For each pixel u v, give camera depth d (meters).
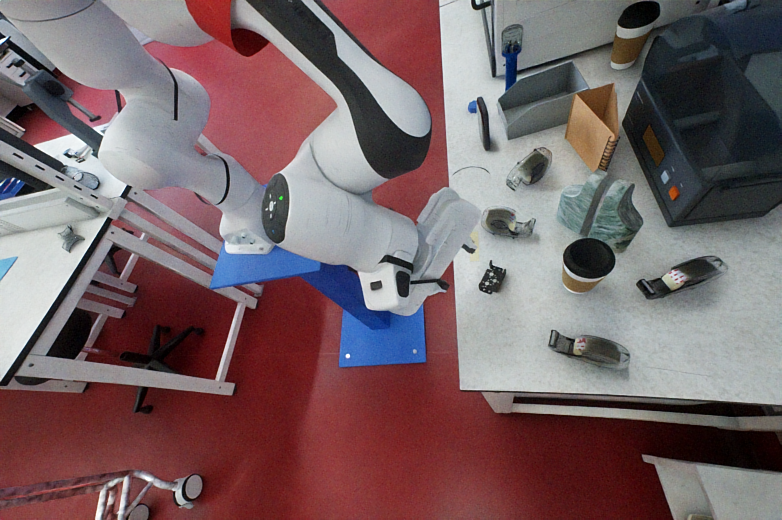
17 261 1.263
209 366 1.839
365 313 1.366
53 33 0.403
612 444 1.100
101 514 1.332
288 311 1.838
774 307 0.445
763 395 0.409
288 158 2.572
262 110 3.110
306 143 0.354
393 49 2.829
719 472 0.750
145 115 0.531
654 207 0.558
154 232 1.382
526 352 0.516
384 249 0.361
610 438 1.109
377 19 3.201
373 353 1.530
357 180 0.340
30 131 5.208
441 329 1.488
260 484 1.429
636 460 1.065
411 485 1.235
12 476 1.933
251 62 3.758
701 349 0.447
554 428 1.171
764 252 0.478
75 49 0.421
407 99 0.292
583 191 0.491
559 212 0.578
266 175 2.562
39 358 1.013
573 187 0.531
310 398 1.542
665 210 0.531
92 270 1.156
